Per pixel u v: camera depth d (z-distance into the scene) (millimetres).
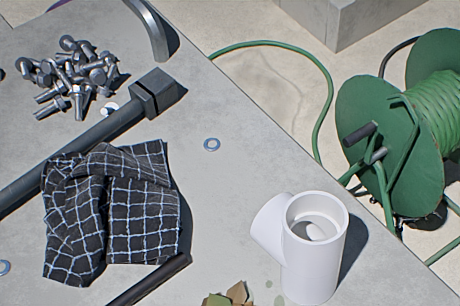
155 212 877
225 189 945
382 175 1684
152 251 863
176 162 971
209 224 917
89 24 1121
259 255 890
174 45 1092
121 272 882
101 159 895
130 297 842
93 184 878
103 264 888
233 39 2493
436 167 1537
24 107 1031
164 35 1037
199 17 2557
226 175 958
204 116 1014
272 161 969
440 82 1651
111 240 873
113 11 1136
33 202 941
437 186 1576
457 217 2079
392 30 2501
